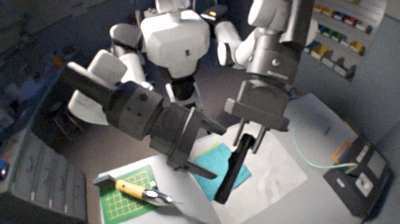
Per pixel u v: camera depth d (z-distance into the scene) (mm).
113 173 516
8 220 476
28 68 1203
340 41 1096
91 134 1737
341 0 929
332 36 1127
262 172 496
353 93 1245
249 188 461
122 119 205
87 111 201
